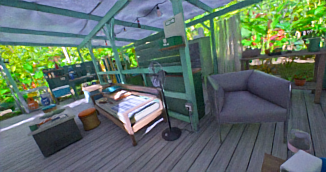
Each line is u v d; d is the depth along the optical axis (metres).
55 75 5.153
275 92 1.233
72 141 2.058
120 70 3.003
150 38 1.939
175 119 2.168
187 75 1.534
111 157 1.594
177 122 2.066
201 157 1.332
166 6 2.695
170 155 1.439
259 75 1.502
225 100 1.523
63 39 4.460
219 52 3.231
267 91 1.312
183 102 1.891
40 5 2.253
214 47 3.269
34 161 1.823
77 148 1.921
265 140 1.380
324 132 1.329
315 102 1.824
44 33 3.600
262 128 1.561
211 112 2.044
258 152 1.257
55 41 4.556
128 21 3.486
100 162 1.549
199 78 1.934
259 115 1.262
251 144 1.365
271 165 0.442
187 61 1.489
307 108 1.758
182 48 1.459
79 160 1.657
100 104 2.618
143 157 1.490
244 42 5.370
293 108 1.819
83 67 5.843
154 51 1.970
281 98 1.197
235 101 1.422
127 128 1.648
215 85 1.432
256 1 2.415
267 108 1.248
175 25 1.405
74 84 5.627
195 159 1.326
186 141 1.605
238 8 2.651
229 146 1.398
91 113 2.381
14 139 2.672
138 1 2.330
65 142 1.991
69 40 4.646
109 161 1.541
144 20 3.373
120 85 3.134
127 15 2.957
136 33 4.572
